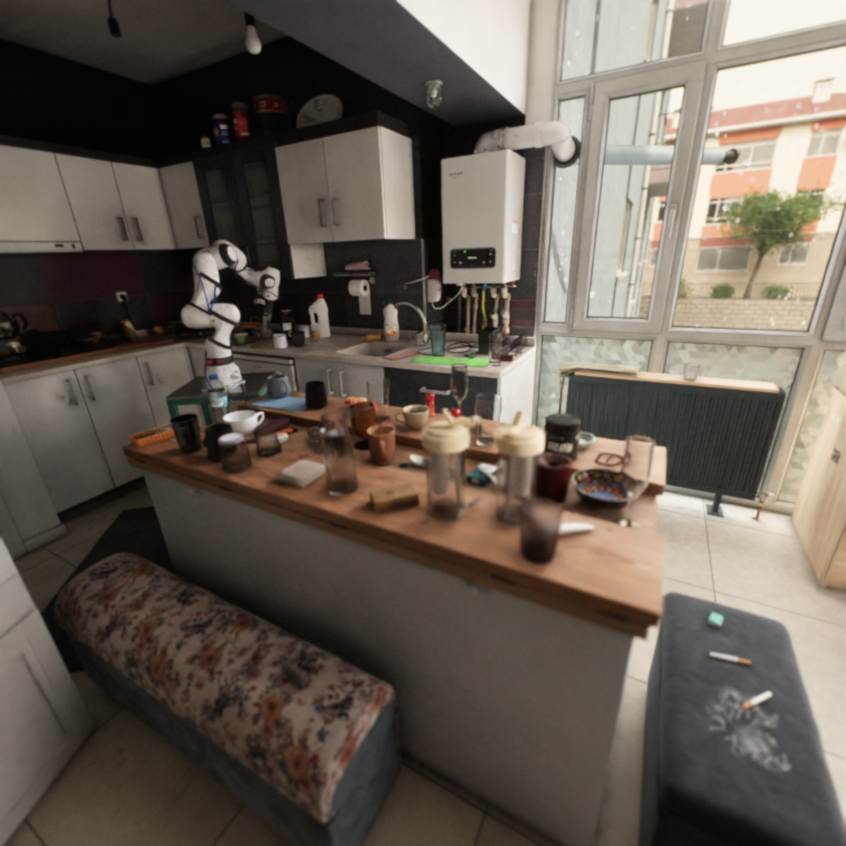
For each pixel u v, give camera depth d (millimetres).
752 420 2117
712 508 2375
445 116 2239
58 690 1262
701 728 899
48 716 1231
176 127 3113
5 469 2132
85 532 2415
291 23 1304
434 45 1475
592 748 904
